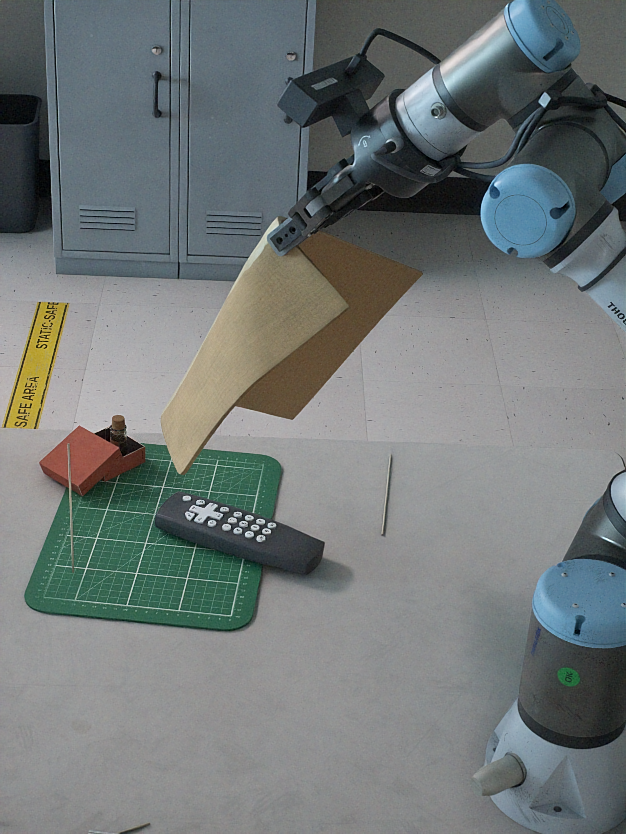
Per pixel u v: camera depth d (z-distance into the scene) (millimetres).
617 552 1285
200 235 3765
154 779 1315
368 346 3605
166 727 1368
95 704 1388
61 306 3691
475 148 4152
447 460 1746
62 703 1387
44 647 1448
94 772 1318
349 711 1397
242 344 1336
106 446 1667
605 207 1098
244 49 3522
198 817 1282
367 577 1561
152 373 3455
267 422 3310
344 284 1453
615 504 1293
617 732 1265
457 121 1196
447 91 1188
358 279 1454
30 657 1435
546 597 1218
